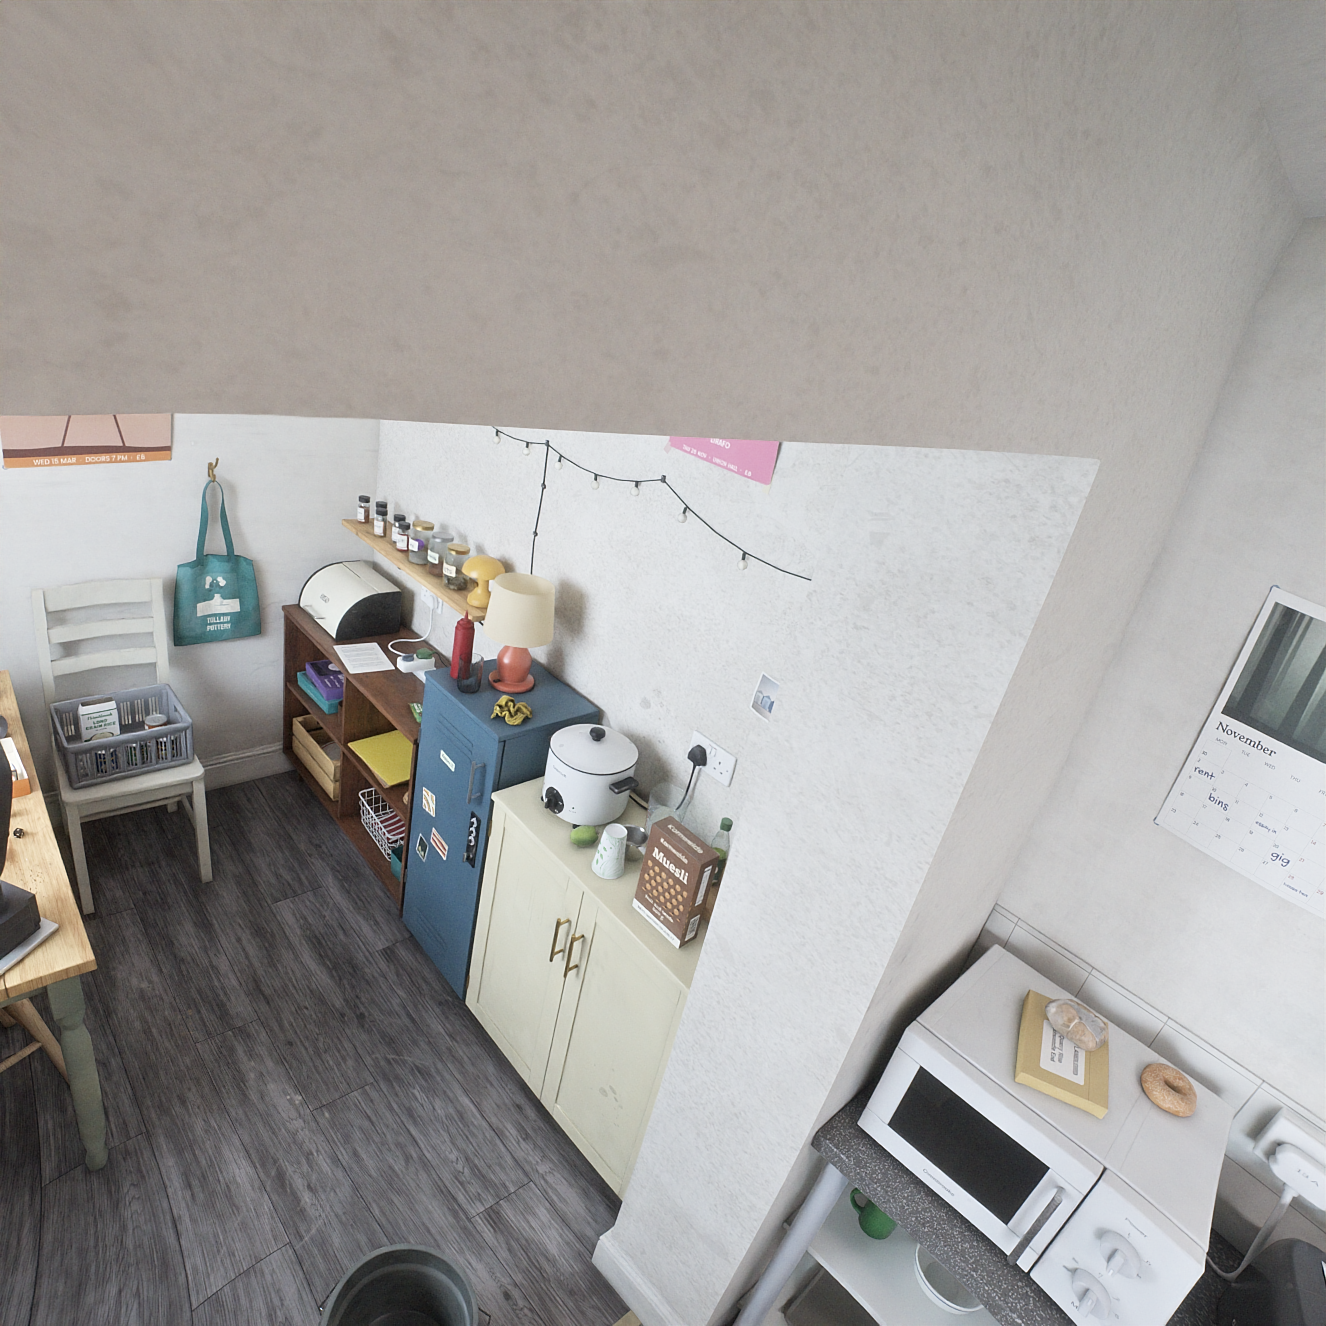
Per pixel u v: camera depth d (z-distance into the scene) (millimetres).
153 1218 1725
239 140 216
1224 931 1194
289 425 2761
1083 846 1353
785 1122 1319
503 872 2113
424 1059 2279
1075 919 1379
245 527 2811
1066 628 1005
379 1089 2162
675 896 1675
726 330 381
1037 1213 1089
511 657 2206
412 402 290
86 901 2430
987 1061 1184
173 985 2300
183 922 2525
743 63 319
